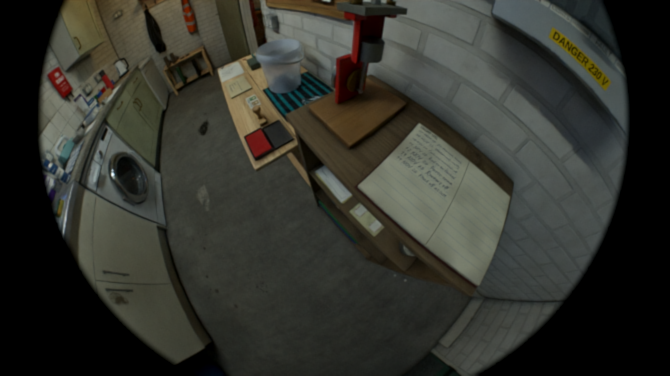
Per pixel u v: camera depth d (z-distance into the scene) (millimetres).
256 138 508
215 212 923
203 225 827
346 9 197
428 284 595
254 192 1086
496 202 195
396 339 321
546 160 145
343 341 350
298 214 1001
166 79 1841
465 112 309
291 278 680
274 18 822
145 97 1148
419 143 304
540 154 159
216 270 612
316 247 845
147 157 890
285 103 649
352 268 745
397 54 398
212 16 1871
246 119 585
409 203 222
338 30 522
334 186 535
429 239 177
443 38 277
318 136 328
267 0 802
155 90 1447
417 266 302
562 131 105
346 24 479
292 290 619
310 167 568
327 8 487
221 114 1654
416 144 303
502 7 103
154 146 1084
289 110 621
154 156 1018
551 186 129
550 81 113
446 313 384
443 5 233
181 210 857
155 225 582
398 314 470
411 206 218
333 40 573
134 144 748
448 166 264
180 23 1542
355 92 387
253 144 491
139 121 928
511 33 150
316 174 566
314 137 326
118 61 710
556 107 112
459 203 210
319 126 346
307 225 950
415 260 344
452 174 252
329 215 888
